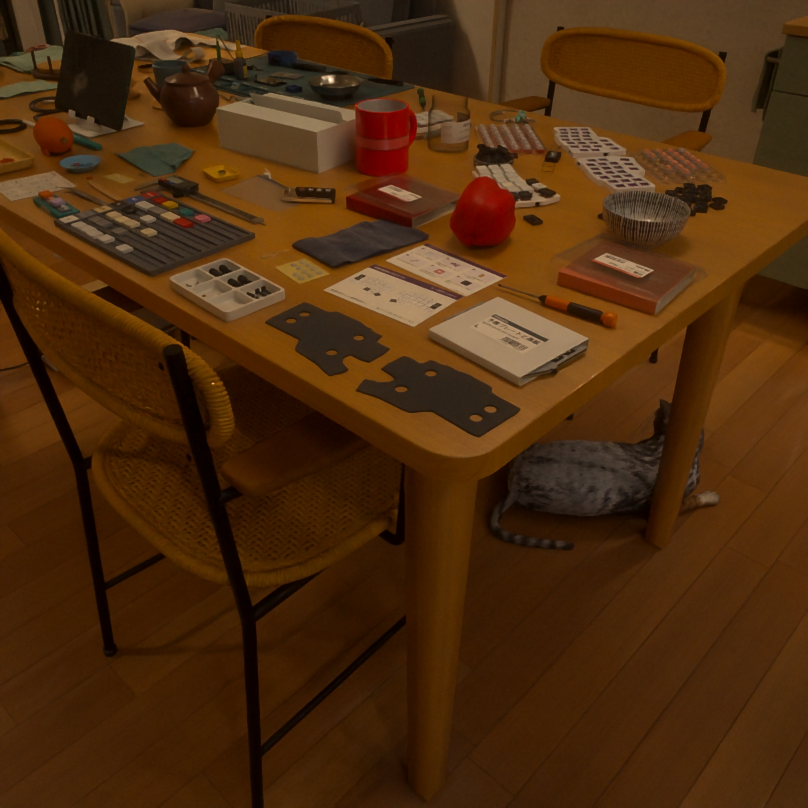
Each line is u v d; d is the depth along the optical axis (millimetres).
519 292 866
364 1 3173
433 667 958
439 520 820
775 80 2022
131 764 1178
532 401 702
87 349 796
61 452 1783
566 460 1550
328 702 1266
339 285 885
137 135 1342
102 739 1210
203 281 887
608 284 857
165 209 1055
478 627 1391
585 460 1544
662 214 1014
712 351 1277
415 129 1220
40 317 860
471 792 1147
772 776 1170
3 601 1430
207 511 1017
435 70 3265
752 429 1875
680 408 1370
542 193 1091
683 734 1225
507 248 972
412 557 886
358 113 1144
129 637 1367
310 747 1202
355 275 906
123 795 1139
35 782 1154
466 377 731
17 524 1593
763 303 2401
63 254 998
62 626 1385
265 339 787
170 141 1316
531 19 3117
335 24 1880
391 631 1194
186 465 1085
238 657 1335
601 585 1472
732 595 1455
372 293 869
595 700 1273
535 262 940
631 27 2859
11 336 2204
